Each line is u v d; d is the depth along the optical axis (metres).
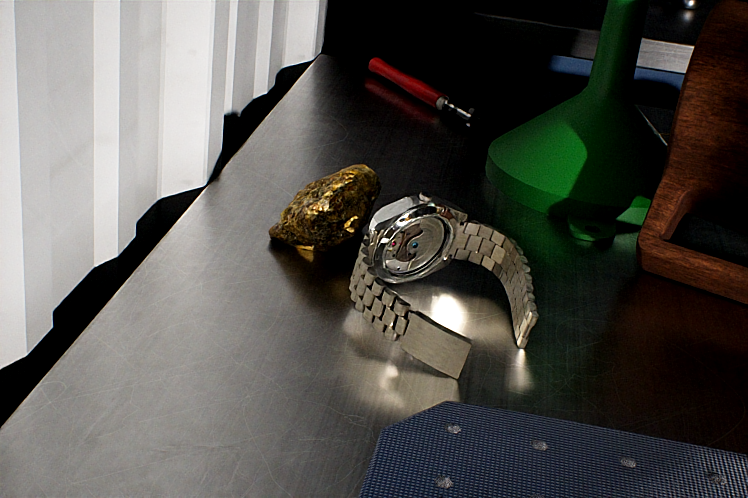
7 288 0.362
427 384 0.385
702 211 0.503
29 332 0.379
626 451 0.353
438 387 0.384
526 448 0.347
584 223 0.535
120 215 0.453
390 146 0.615
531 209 0.552
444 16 0.840
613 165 0.546
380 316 0.401
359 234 0.498
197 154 0.522
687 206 0.500
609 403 0.388
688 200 0.496
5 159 0.342
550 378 0.399
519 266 0.439
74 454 0.325
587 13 1.034
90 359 0.374
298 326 0.412
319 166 0.572
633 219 0.542
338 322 0.419
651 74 1.010
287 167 0.565
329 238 0.467
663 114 0.743
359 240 0.492
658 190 0.494
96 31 0.406
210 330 0.402
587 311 0.453
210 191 0.523
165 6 0.481
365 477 0.325
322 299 0.435
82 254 0.435
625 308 0.460
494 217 0.536
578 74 1.021
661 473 0.344
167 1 0.481
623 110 0.561
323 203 0.456
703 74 0.473
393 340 0.400
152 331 0.396
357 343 0.406
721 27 0.480
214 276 0.442
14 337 0.373
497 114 0.697
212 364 0.380
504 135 0.601
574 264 0.496
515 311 0.431
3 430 0.331
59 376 0.362
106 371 0.368
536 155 0.560
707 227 0.558
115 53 0.417
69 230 0.416
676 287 0.486
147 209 0.510
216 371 0.376
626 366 0.414
